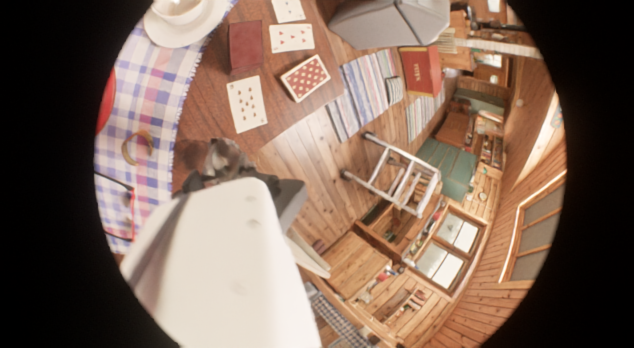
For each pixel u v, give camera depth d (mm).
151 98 122
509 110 2252
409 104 1963
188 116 180
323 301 1078
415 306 1094
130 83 86
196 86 172
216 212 58
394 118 1822
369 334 719
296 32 236
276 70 249
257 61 182
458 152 2209
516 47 680
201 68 165
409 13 516
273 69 245
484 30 1882
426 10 445
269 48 223
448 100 3305
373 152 1763
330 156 1401
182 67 142
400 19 595
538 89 926
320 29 260
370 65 1320
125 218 112
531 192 785
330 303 1120
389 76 1529
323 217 1617
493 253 983
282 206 89
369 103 1472
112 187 91
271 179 112
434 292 1194
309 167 1305
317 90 314
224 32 161
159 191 167
